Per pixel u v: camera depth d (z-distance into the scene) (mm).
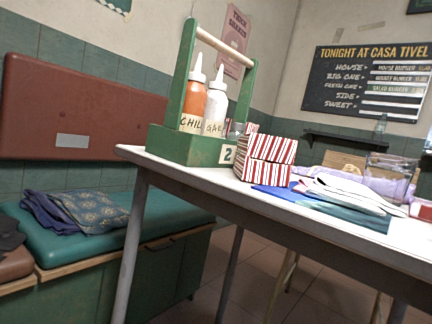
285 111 2342
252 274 1529
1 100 788
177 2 1256
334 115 2094
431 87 1739
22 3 802
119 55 1088
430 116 1737
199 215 1024
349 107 2013
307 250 340
